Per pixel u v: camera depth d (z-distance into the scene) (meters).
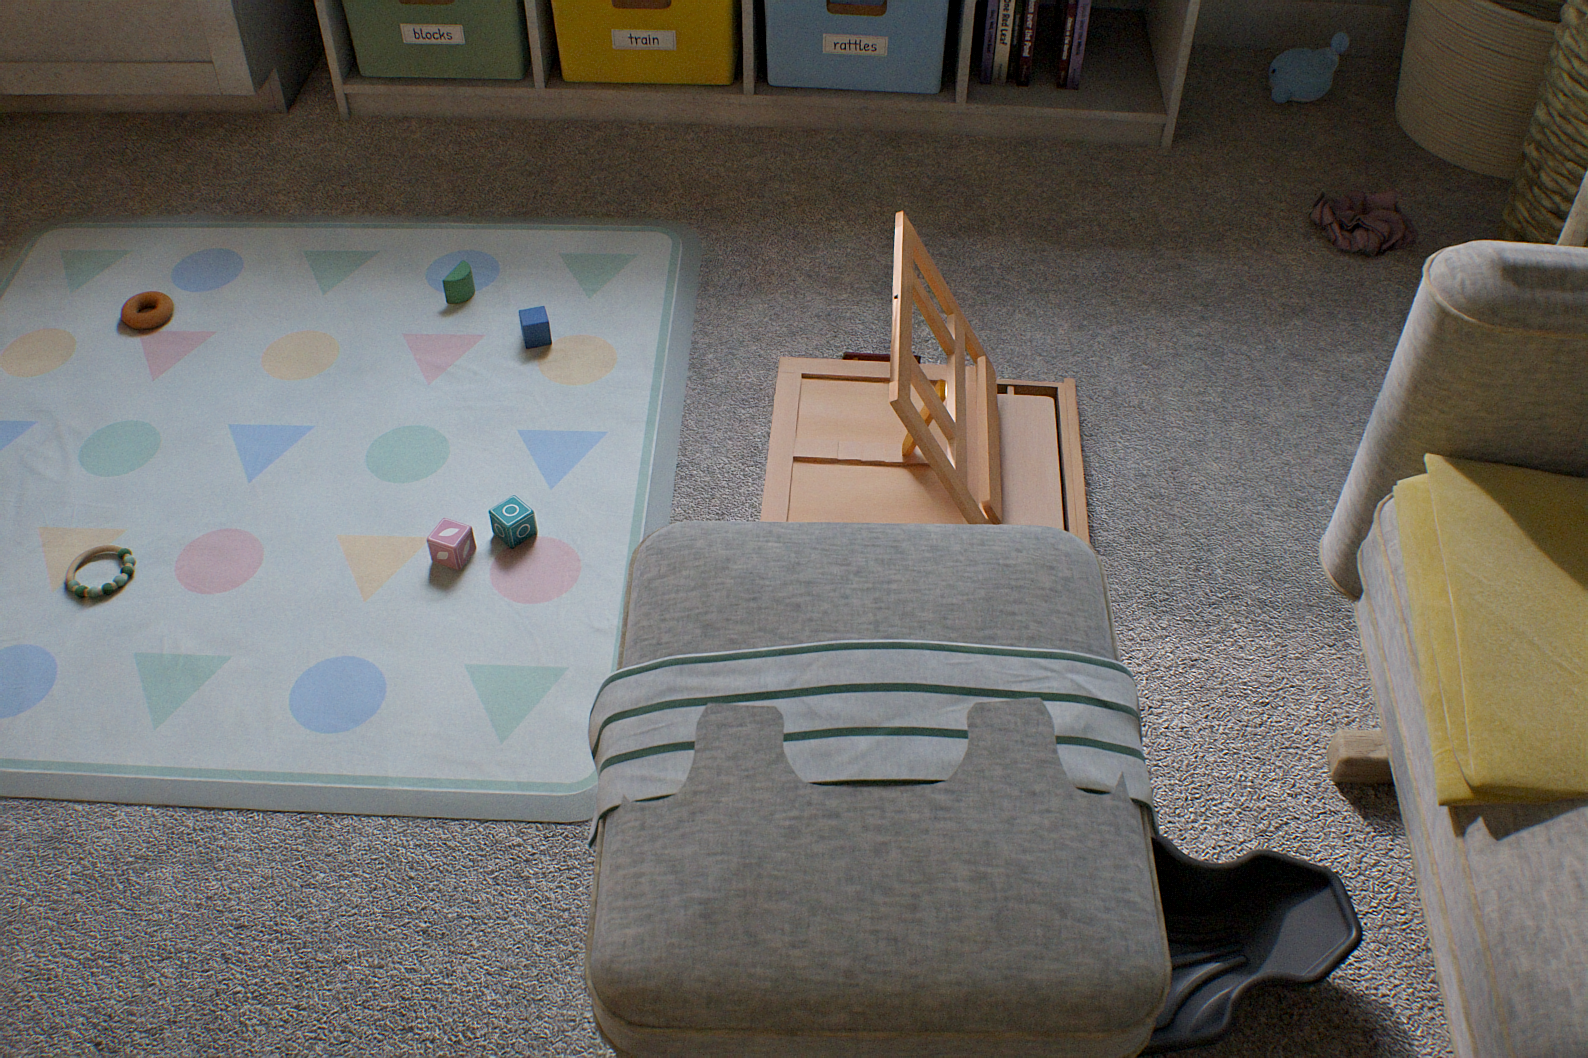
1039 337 2.032
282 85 2.403
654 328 2.030
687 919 1.003
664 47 2.309
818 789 1.062
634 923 1.010
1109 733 1.121
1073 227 2.211
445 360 1.984
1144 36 2.487
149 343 2.012
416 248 2.158
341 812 1.507
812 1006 0.978
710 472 1.850
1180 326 2.051
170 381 1.957
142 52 2.263
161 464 1.847
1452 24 2.195
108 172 2.322
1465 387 1.180
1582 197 1.707
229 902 1.436
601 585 1.711
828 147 2.357
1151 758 1.558
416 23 2.305
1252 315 2.070
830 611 1.176
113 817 1.501
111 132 2.405
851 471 1.808
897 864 1.023
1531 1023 0.909
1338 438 1.897
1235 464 1.863
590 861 1.473
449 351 1.997
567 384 1.950
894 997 0.978
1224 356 2.008
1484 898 0.981
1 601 1.690
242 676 1.618
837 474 1.804
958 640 1.156
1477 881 0.993
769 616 1.174
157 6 2.202
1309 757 1.557
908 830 1.039
